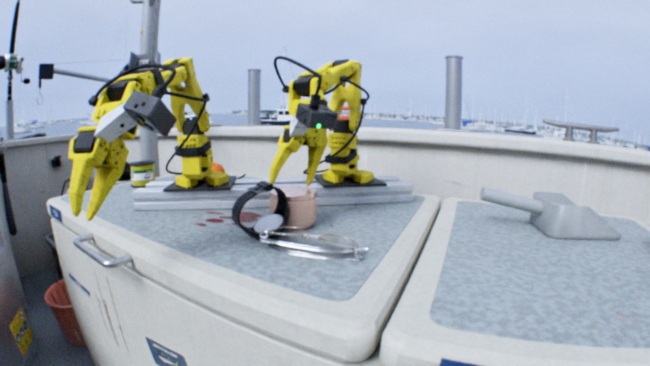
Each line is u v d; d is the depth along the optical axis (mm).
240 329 315
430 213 596
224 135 1152
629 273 279
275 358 299
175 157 1358
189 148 530
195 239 433
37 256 1328
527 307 253
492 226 500
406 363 225
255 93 1166
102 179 308
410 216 566
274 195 477
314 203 493
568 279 294
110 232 442
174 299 369
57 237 618
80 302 620
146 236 432
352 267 360
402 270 360
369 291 307
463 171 815
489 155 774
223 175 611
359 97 587
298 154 1048
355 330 249
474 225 508
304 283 321
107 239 435
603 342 179
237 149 1169
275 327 284
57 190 1445
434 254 396
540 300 262
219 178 588
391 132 862
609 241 391
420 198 708
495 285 302
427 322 250
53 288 909
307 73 495
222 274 335
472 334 227
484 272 335
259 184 434
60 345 835
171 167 1384
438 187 855
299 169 1056
